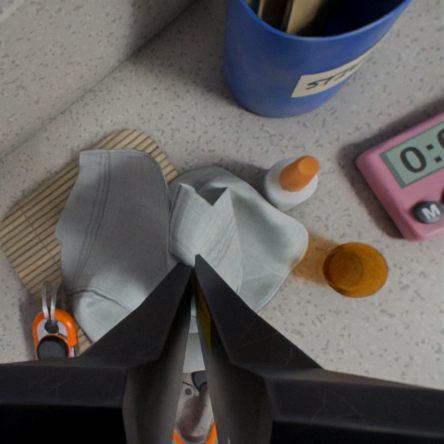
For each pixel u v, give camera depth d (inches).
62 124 11.49
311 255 9.98
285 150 10.18
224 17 10.59
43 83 9.85
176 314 3.53
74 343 10.24
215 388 3.60
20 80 9.29
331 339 9.84
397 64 9.72
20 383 2.04
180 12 10.72
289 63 7.41
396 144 9.03
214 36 10.64
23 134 11.30
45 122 11.41
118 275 9.69
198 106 10.67
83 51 9.70
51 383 2.02
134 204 10.50
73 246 11.01
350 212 9.83
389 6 8.04
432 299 9.44
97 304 9.95
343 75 8.20
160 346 2.99
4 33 7.89
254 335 3.07
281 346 2.92
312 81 8.00
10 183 11.79
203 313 3.82
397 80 9.71
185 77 10.77
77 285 10.23
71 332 10.12
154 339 3.09
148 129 10.95
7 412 1.99
